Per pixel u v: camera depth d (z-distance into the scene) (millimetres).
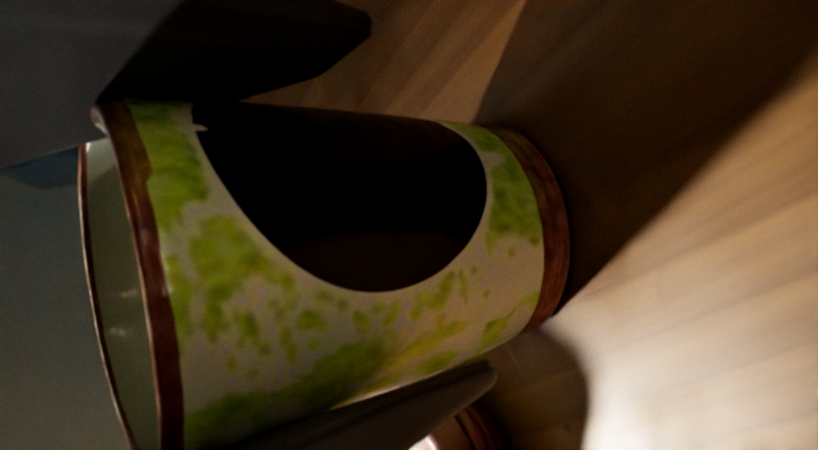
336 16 88
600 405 107
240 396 79
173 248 73
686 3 86
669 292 94
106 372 108
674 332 94
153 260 72
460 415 123
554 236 105
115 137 78
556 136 108
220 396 77
